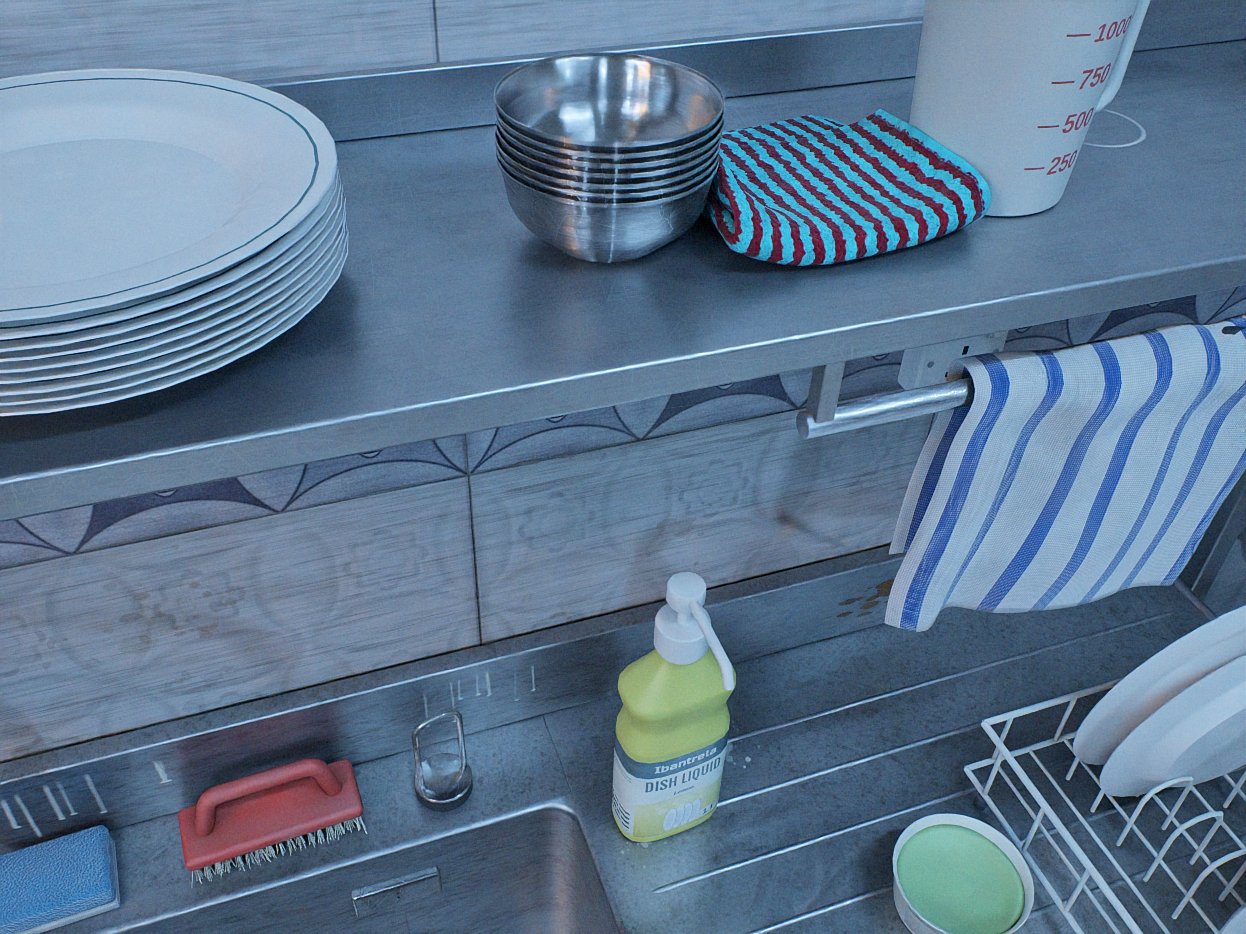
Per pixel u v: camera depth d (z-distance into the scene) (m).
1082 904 0.967
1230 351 0.677
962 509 0.683
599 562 1.034
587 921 1.068
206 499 0.840
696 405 0.952
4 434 0.464
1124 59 0.669
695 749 0.926
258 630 0.941
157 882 0.955
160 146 0.570
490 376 0.506
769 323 0.548
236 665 0.957
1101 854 1.005
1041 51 0.573
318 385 0.497
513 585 1.013
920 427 1.070
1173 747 0.908
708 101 0.578
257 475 0.842
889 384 1.018
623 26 0.722
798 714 1.112
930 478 0.720
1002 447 0.662
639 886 0.966
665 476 0.993
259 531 0.876
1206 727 0.889
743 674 1.149
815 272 0.587
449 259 0.584
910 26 0.774
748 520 1.069
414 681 1.005
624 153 0.520
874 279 0.583
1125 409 0.661
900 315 0.557
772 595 1.107
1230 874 0.994
